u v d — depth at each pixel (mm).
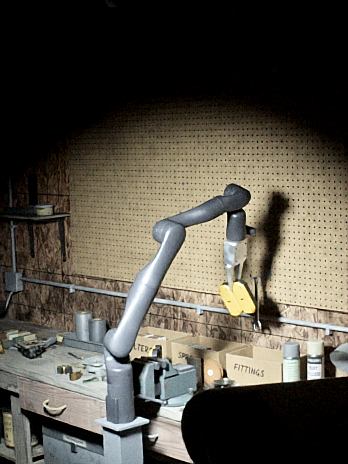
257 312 3895
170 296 4409
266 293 3954
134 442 3417
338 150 3616
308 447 1554
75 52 4715
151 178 4378
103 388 3878
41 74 4932
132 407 3411
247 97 3914
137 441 3426
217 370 3852
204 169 4133
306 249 3779
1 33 5156
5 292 5381
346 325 3707
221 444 1694
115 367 3382
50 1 4819
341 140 3601
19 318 5308
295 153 3767
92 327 4561
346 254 3642
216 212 3469
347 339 3710
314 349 3669
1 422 4752
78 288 4848
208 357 3988
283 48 3783
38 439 4653
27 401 4232
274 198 3870
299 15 3706
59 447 4263
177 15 4184
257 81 3866
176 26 4196
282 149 3812
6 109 5147
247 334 4090
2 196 5301
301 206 3775
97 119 4606
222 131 4034
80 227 4787
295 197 3791
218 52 4035
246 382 3848
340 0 3557
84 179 4725
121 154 4508
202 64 4109
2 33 5101
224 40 4003
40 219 4829
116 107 4499
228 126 4006
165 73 4278
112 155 4555
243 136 3953
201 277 4215
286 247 3852
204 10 4066
